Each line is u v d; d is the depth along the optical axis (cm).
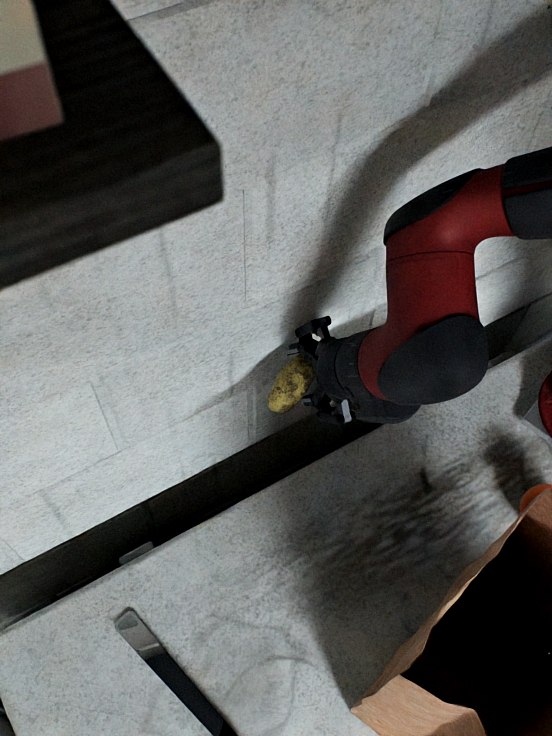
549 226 63.0
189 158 21.2
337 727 96.9
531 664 101.0
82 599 104.4
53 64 23.0
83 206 20.5
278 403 95.1
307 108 66.0
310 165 72.7
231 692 98.7
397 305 69.4
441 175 86.8
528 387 123.7
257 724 96.8
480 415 120.8
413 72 69.6
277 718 97.2
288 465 140.7
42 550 111.6
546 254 123.8
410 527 110.8
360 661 101.1
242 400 106.8
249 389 106.1
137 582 105.8
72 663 100.1
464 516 111.9
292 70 61.5
